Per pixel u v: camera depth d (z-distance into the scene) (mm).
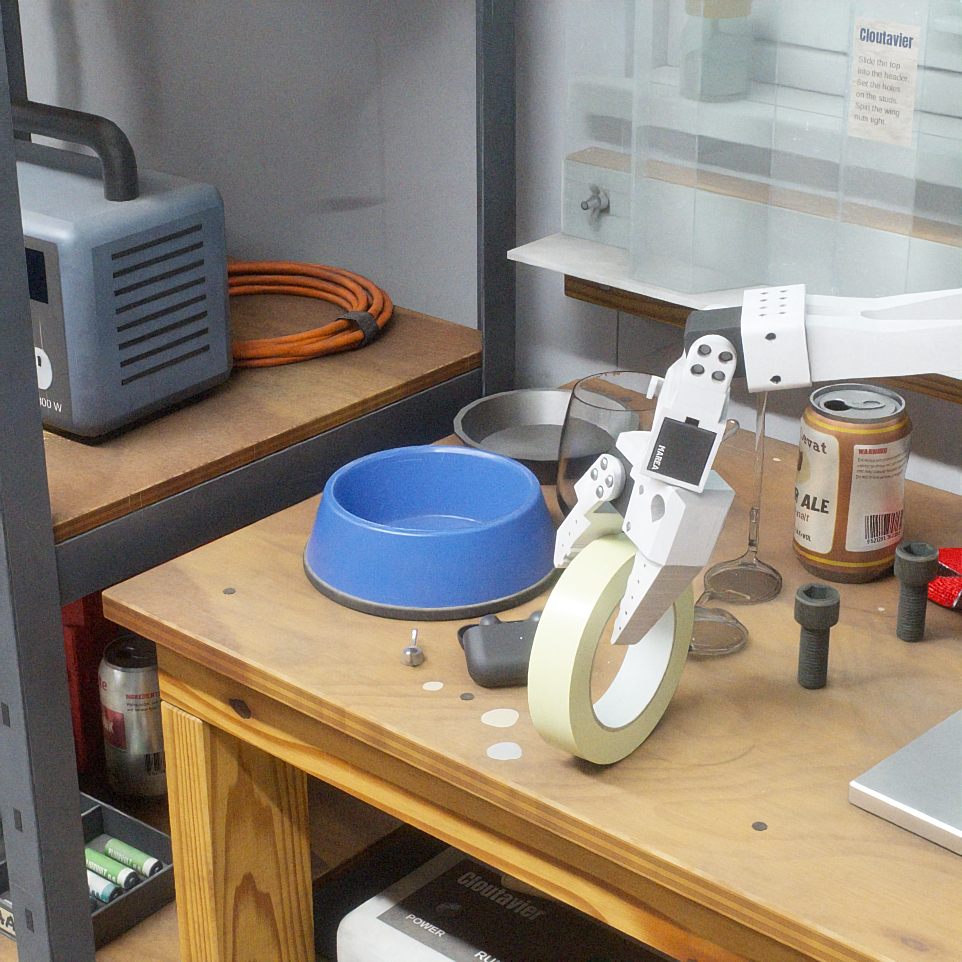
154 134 1787
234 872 1319
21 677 1227
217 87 1713
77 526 1234
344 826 1565
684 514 947
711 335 928
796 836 990
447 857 1424
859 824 999
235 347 1442
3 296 1141
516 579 1205
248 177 1723
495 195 1443
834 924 927
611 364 1519
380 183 1621
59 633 1241
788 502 1338
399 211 1616
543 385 1572
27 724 1242
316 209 1679
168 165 1788
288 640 1171
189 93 1739
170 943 1434
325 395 1405
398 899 1379
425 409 1454
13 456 1177
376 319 1500
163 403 1354
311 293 1585
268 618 1195
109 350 1299
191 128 1752
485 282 1461
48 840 1280
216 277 1362
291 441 1357
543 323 1551
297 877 1370
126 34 1770
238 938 1340
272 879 1350
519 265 1549
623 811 1011
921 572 1141
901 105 1188
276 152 1690
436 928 1350
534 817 1030
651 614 992
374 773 1155
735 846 983
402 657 1146
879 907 938
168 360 1345
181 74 1739
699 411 928
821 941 926
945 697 1109
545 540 1229
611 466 983
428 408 1456
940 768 1020
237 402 1394
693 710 1098
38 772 1258
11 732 1251
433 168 1577
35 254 1276
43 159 1399
